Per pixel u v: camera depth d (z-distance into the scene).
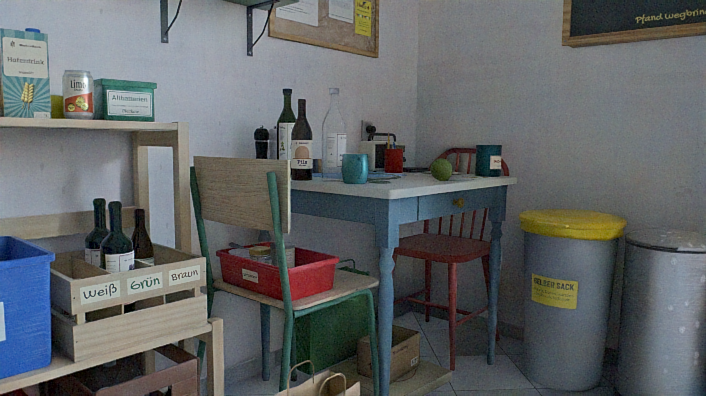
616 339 2.035
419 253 2.032
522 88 2.216
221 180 1.399
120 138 1.488
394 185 1.515
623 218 1.831
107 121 1.190
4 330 0.957
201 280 1.262
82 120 1.148
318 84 2.065
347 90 2.196
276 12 1.860
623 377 1.735
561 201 2.141
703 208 1.808
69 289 1.037
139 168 1.490
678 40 1.820
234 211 1.370
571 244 1.748
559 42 2.097
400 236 2.571
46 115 1.145
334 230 2.205
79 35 1.380
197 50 1.651
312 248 2.114
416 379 1.824
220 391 1.321
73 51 1.372
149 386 1.197
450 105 2.455
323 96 2.092
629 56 1.930
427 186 1.508
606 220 1.760
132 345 1.141
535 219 1.809
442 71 2.470
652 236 1.647
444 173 1.666
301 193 1.677
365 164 1.498
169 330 1.207
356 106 2.247
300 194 1.680
